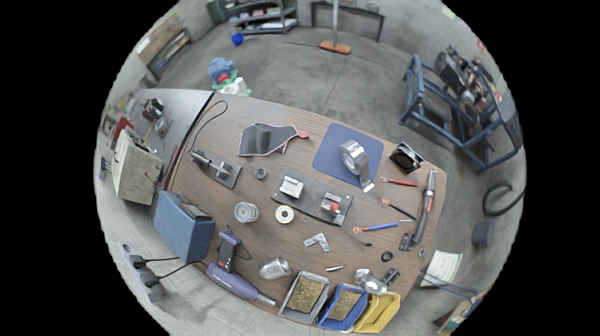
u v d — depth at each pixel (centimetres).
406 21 123.0
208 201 50.5
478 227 104.8
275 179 51.3
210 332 16.3
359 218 47.2
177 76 210.0
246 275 43.7
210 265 38.4
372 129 151.8
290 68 178.3
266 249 46.0
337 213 37.4
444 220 124.3
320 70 174.8
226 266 39.5
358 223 46.8
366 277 35.4
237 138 55.7
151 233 39.7
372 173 50.1
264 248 46.1
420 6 72.2
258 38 210.0
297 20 203.5
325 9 164.0
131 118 74.7
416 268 40.9
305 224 47.6
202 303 27.1
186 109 62.7
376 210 47.4
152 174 48.7
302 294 40.0
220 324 22.3
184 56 237.9
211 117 59.3
